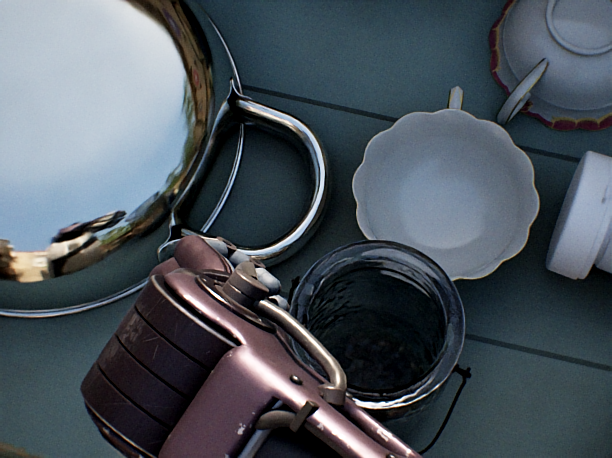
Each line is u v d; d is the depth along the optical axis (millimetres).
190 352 587
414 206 986
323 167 975
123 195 931
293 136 988
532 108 1013
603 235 922
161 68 956
